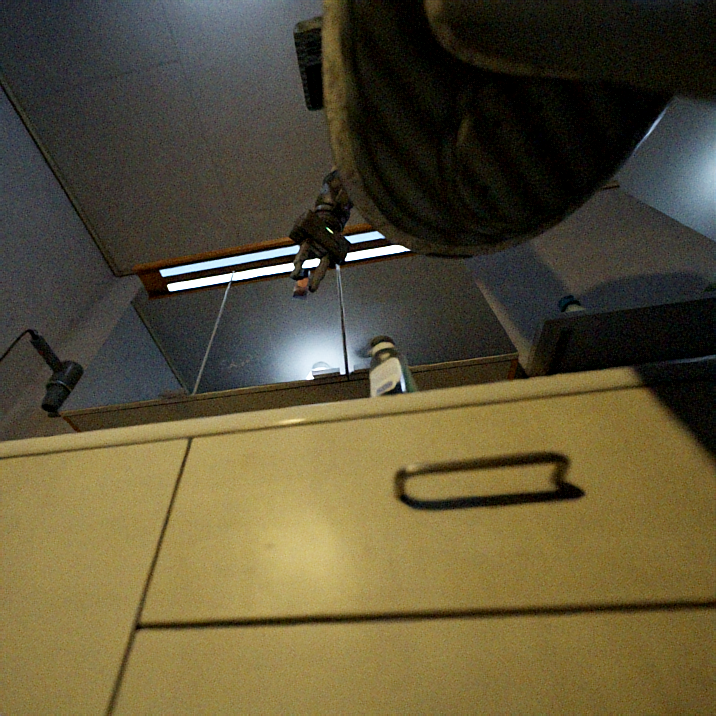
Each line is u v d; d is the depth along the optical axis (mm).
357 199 438
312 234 691
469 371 901
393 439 372
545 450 333
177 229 1919
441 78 344
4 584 338
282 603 284
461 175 389
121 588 316
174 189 1786
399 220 442
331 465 364
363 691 239
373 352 553
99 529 361
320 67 854
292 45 1426
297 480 359
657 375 365
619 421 340
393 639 255
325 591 285
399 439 371
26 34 1412
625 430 333
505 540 287
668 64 122
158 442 429
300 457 377
